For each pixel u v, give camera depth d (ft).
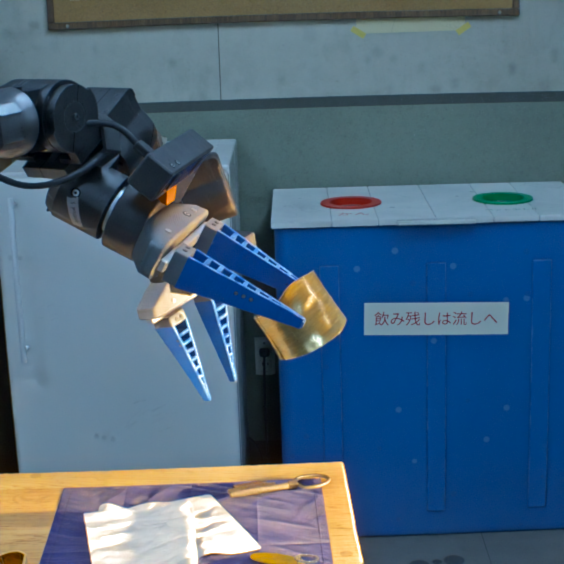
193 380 4.763
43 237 8.305
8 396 9.445
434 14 9.485
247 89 9.671
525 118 9.727
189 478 4.849
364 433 8.922
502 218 8.527
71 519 4.508
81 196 3.412
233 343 8.497
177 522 4.278
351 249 8.598
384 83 9.662
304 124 9.737
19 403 8.587
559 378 8.826
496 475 9.004
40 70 9.630
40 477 4.888
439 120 9.731
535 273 8.628
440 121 9.733
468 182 9.849
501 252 8.605
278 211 8.886
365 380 8.826
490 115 9.722
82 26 9.501
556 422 8.907
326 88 9.671
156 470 4.932
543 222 8.554
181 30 9.560
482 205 8.881
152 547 4.136
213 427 8.630
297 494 4.672
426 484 9.019
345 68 9.634
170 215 3.473
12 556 3.924
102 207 3.409
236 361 8.589
